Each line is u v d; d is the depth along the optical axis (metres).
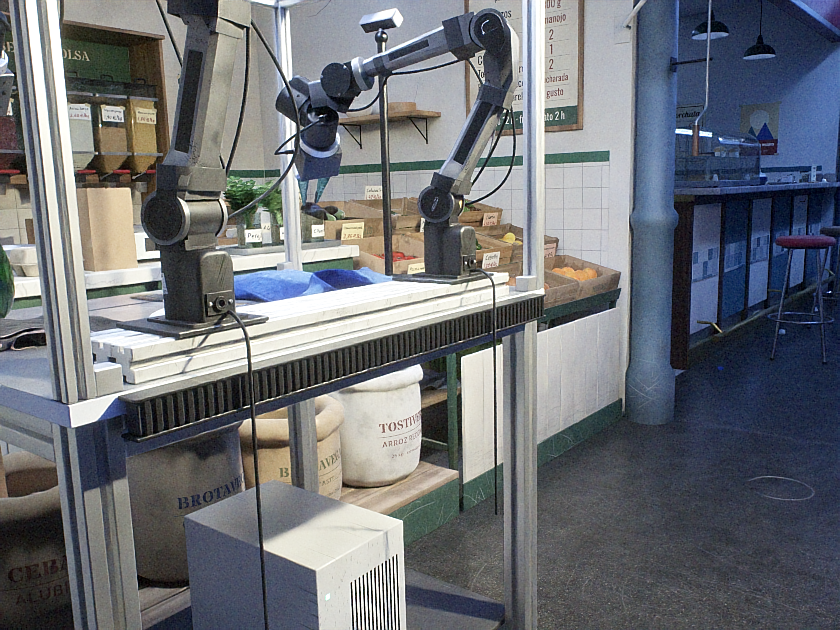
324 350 0.940
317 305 1.025
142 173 4.024
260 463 2.088
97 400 0.735
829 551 2.266
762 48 6.416
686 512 2.560
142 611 1.754
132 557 0.792
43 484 1.806
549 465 3.025
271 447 2.084
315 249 2.566
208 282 0.849
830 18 6.257
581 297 3.218
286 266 1.804
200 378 0.813
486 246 3.410
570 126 3.575
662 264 3.402
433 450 3.234
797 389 4.025
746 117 7.456
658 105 3.293
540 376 2.972
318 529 1.337
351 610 1.270
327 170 1.388
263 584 0.872
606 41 3.423
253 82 4.902
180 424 0.778
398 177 4.304
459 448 3.250
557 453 3.122
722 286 4.915
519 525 1.484
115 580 0.790
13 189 3.797
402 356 1.062
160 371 0.802
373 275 1.403
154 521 1.794
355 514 1.395
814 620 1.914
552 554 2.293
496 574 2.183
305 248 2.565
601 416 3.431
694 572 2.165
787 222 6.155
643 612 1.970
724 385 4.143
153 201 0.842
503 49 1.166
